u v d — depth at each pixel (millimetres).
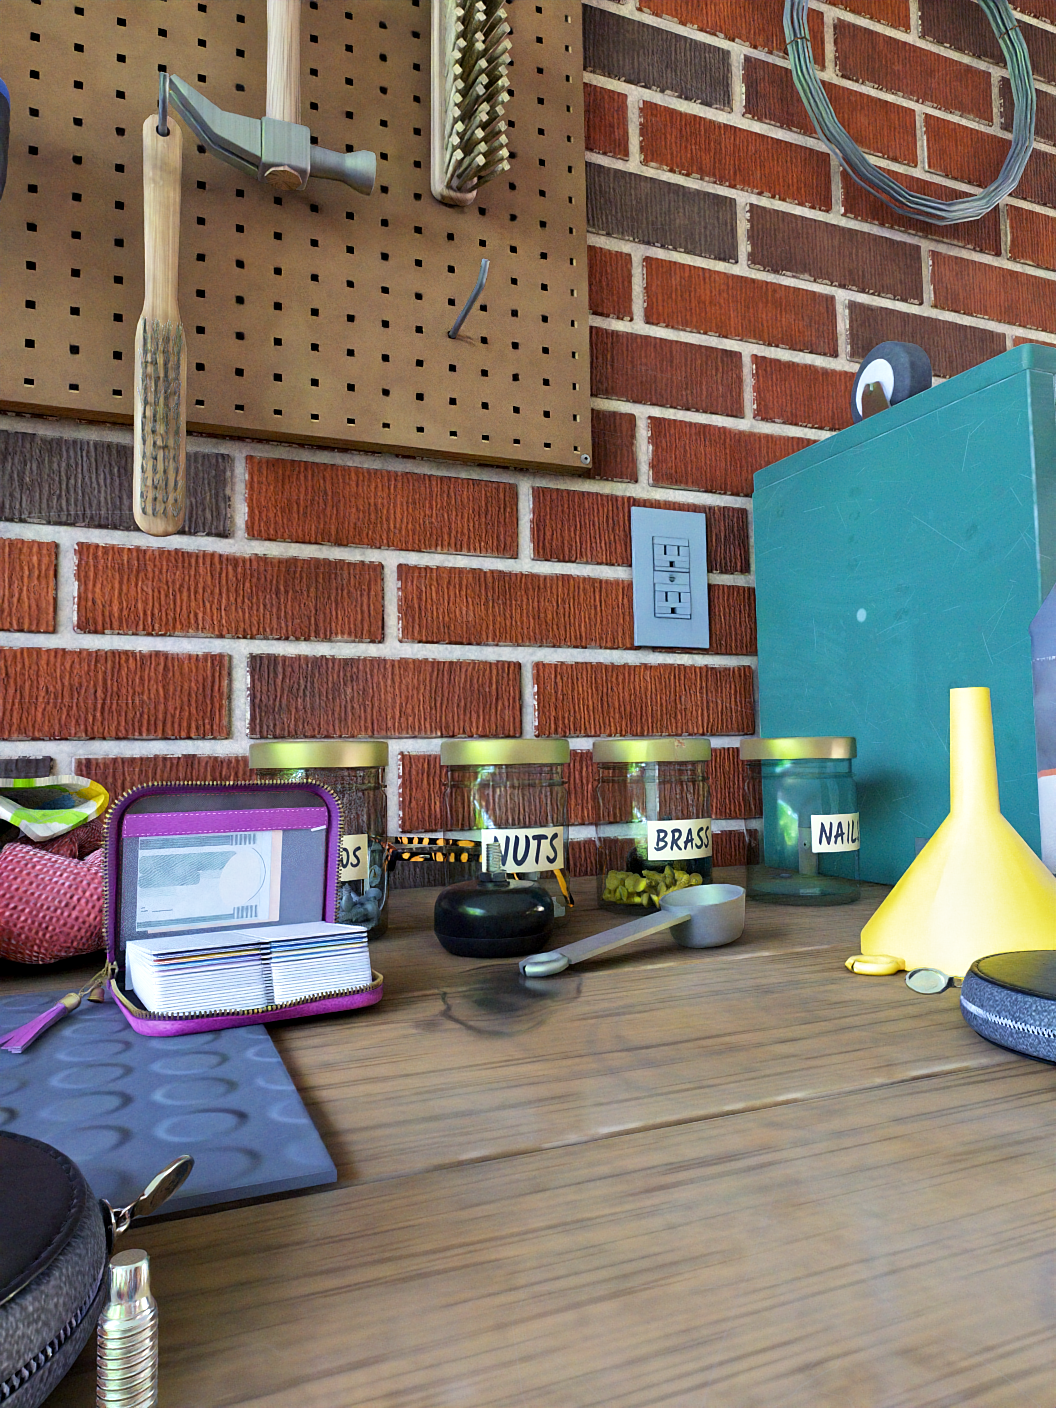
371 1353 143
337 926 367
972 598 588
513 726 726
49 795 503
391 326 689
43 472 613
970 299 947
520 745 492
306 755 464
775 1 877
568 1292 158
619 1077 265
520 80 744
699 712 791
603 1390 133
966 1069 272
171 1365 141
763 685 783
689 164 826
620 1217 184
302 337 663
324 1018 333
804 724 735
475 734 713
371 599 690
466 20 680
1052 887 392
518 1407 130
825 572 714
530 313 733
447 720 706
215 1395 134
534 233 739
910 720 634
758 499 792
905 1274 162
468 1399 132
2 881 412
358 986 345
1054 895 389
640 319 800
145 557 633
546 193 746
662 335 807
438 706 704
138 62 634
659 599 777
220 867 376
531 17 752
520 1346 144
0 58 601
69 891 414
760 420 840
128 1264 98
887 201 882
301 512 676
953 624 602
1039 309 985
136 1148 213
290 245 664
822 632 717
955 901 390
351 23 693
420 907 590
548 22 758
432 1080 266
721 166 839
